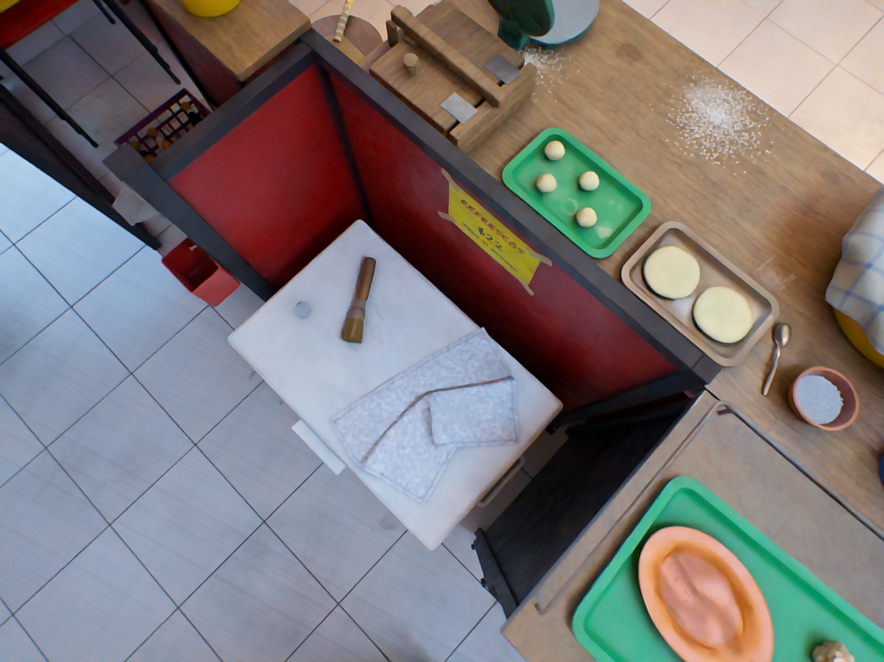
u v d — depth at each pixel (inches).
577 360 42.04
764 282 37.89
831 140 79.54
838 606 28.06
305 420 42.45
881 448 34.84
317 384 43.08
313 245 52.28
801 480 30.55
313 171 43.14
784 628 28.43
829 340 36.76
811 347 36.63
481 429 41.97
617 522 28.22
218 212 37.78
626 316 28.50
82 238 75.40
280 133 36.77
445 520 40.34
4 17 63.73
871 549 29.60
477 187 30.31
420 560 64.22
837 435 35.06
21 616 62.76
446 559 64.25
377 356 43.68
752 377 36.08
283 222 45.19
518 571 37.90
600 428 53.36
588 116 41.53
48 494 66.28
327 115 39.30
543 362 49.93
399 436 41.53
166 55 83.63
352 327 43.11
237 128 33.36
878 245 32.17
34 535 65.05
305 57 32.86
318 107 37.86
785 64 83.13
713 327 36.38
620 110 41.67
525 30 39.81
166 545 64.70
